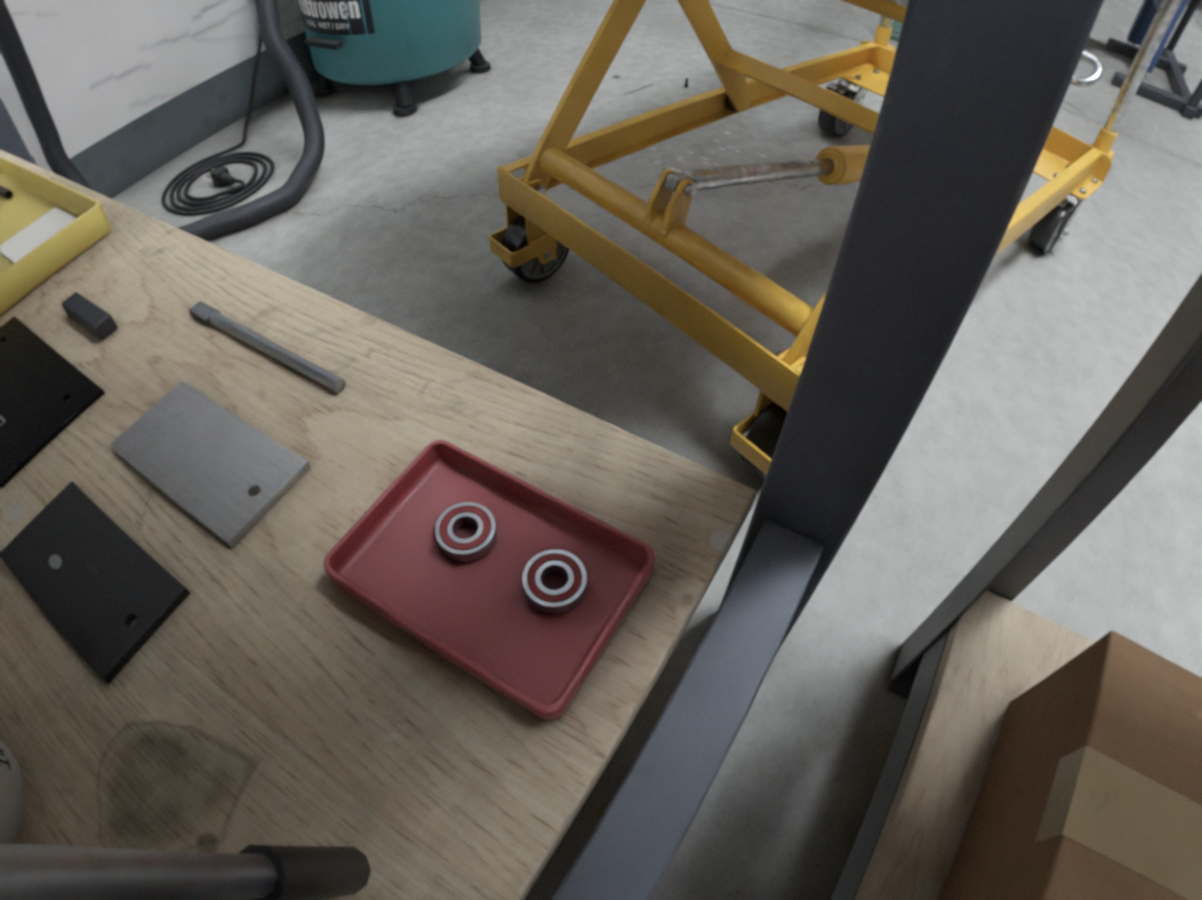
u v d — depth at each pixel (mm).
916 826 336
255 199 883
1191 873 219
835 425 289
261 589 308
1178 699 267
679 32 1368
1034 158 173
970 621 414
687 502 343
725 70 791
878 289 233
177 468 344
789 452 316
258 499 333
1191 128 1276
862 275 233
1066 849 231
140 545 320
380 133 1059
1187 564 567
